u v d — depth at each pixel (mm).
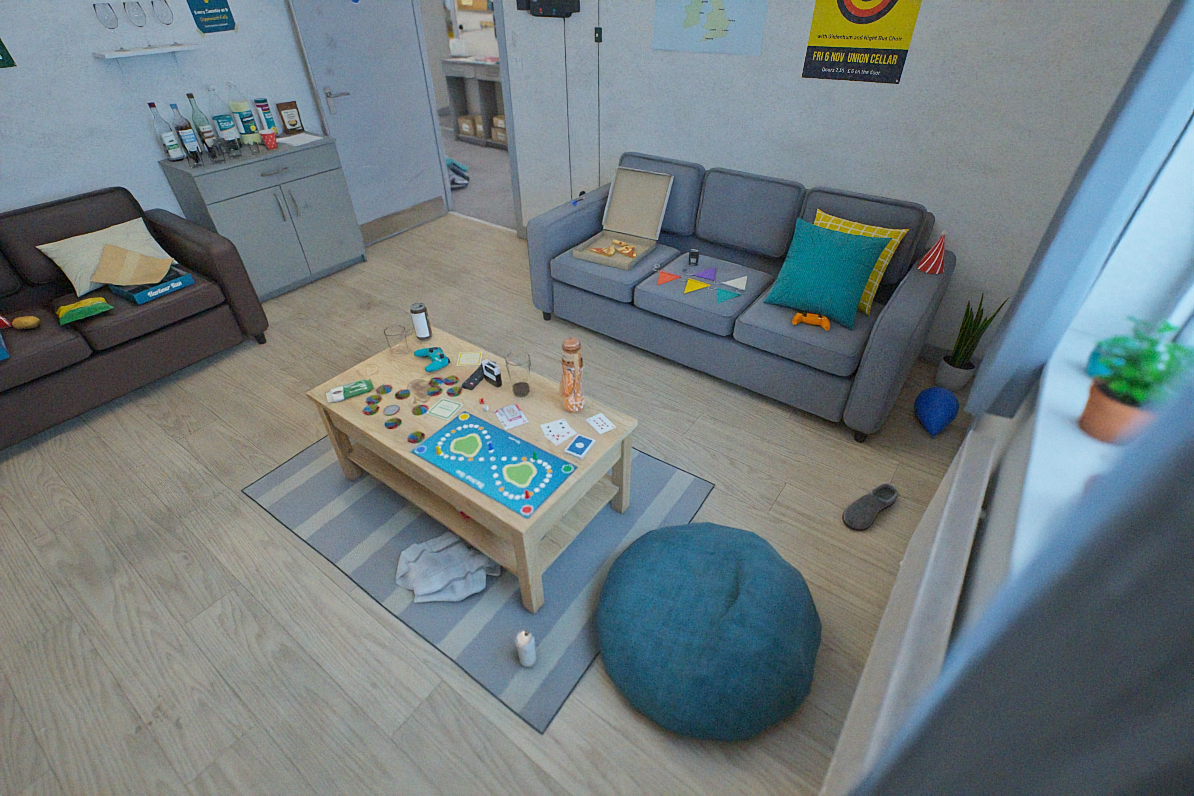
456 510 1969
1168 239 1208
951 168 2421
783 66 2610
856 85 2476
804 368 2361
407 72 3905
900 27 2284
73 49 2690
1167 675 224
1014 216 2374
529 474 1685
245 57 3256
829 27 2427
